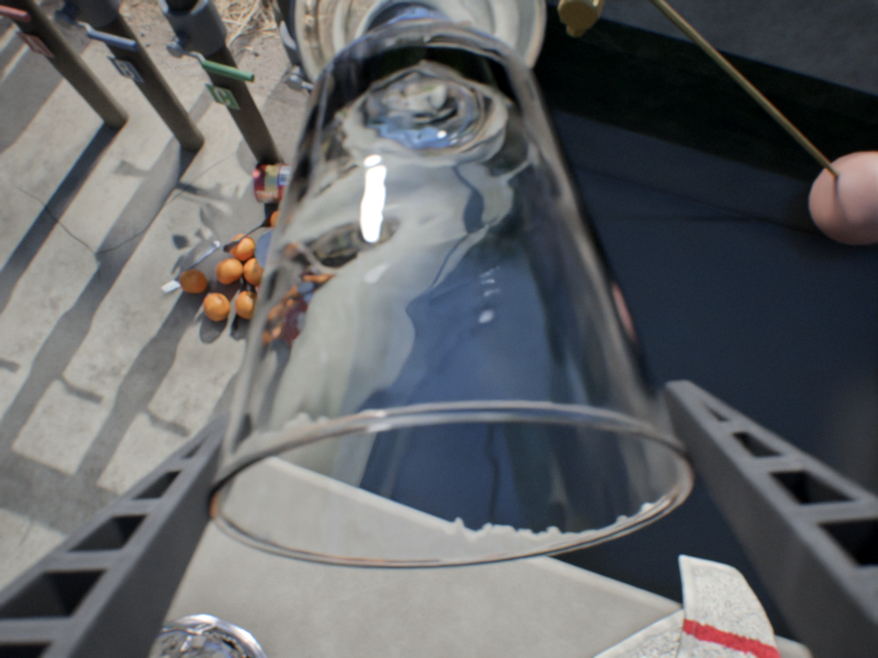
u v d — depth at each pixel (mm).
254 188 1332
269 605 431
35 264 1376
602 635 422
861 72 753
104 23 1037
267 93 1496
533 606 428
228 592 434
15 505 1226
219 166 1439
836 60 749
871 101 785
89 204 1417
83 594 70
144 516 79
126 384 1294
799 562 65
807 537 64
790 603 68
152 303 1345
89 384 1295
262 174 1326
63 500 1227
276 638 425
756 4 717
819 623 62
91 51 1543
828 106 818
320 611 429
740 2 722
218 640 393
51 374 1303
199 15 942
